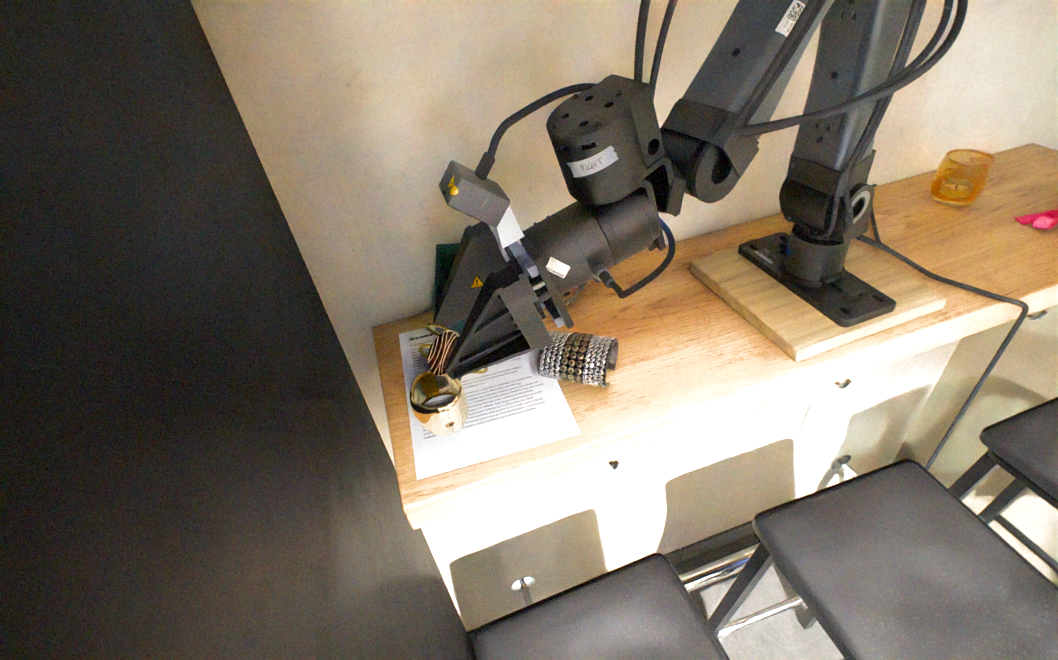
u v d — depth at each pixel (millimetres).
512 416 565
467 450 537
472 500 519
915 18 429
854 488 789
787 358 588
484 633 697
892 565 697
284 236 560
